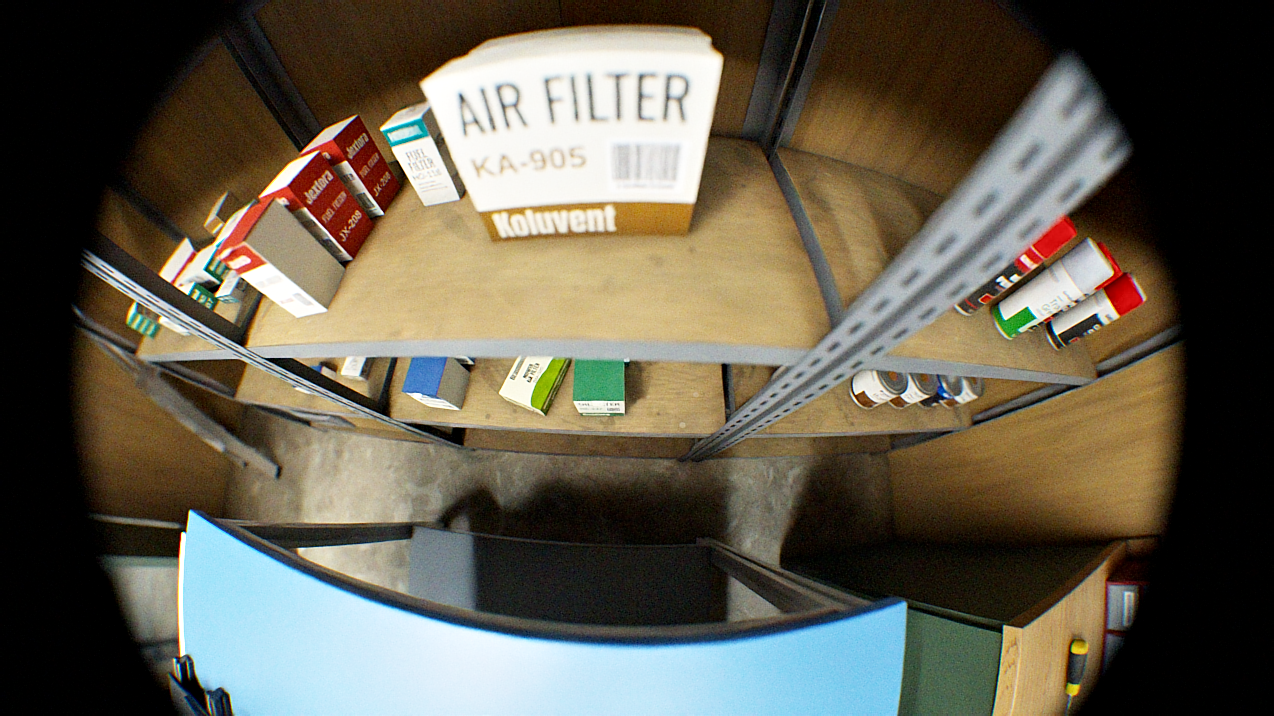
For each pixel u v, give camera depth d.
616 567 0.828
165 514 0.600
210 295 0.326
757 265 0.332
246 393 0.718
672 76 0.178
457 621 0.237
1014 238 0.111
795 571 0.876
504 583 0.802
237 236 0.183
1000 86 0.199
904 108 0.320
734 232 0.352
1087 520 0.279
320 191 0.263
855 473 1.138
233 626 0.179
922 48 0.216
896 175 0.448
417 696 0.192
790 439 1.102
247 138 0.295
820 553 1.025
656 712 0.199
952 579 0.442
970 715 0.181
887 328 0.240
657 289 0.317
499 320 0.304
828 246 0.350
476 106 0.190
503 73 0.168
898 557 0.746
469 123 0.204
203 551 0.211
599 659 0.221
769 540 1.055
